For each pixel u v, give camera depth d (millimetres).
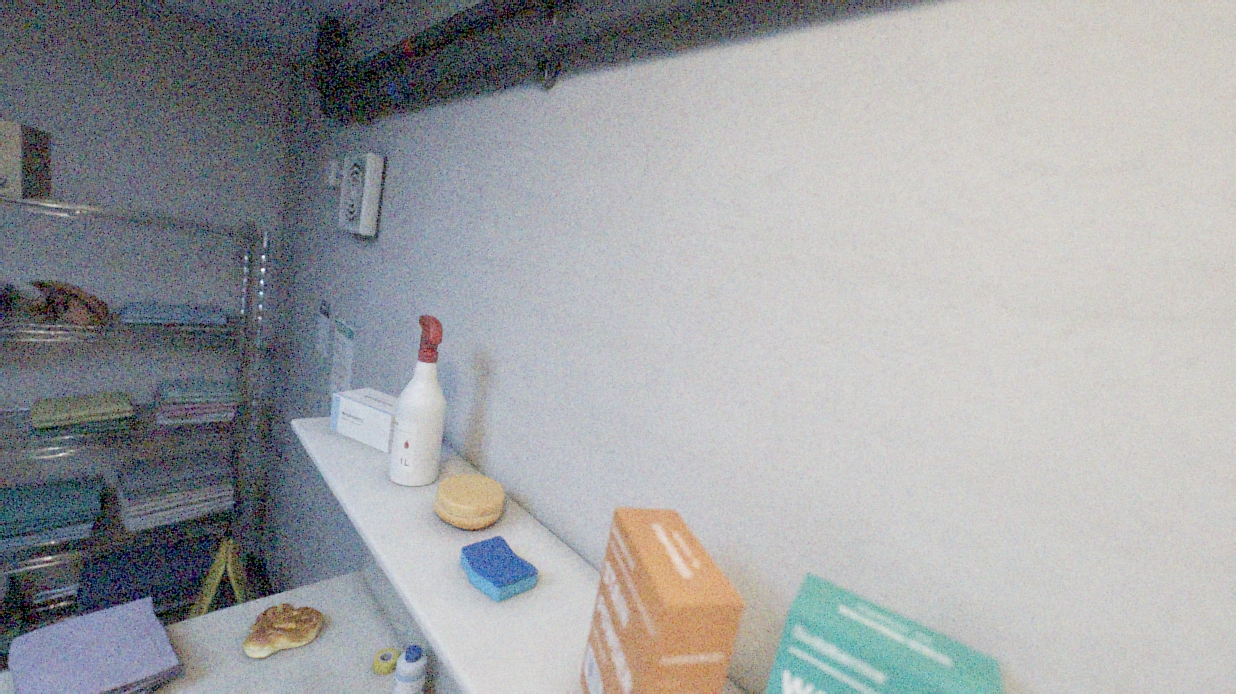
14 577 1991
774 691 404
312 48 1955
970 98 426
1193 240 338
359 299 1528
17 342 1838
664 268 666
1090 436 371
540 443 855
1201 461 334
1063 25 385
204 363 2228
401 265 1297
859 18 492
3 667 1869
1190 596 337
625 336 716
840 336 502
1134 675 355
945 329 437
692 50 638
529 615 622
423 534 745
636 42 709
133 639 996
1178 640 341
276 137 2202
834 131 508
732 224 593
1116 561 361
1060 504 382
